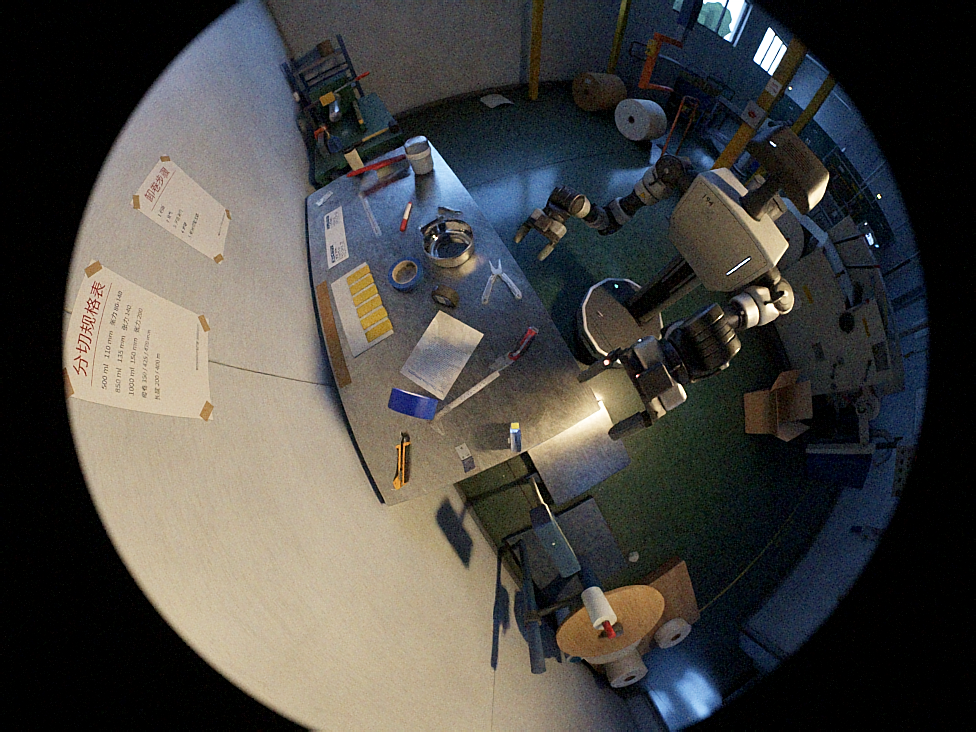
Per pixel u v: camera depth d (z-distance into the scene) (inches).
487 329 27.67
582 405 25.40
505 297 28.49
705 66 73.38
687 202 19.03
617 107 74.19
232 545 5.99
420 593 18.17
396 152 36.68
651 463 52.98
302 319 26.39
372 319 28.20
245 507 8.68
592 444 52.26
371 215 32.58
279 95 26.19
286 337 21.92
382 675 6.03
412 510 29.33
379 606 12.53
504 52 71.69
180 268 8.65
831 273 26.81
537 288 64.88
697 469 51.32
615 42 58.19
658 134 73.56
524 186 74.22
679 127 90.80
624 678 20.23
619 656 26.14
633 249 67.42
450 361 26.93
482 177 75.91
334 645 6.08
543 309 28.02
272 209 24.31
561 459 51.78
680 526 47.39
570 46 71.65
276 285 22.59
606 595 23.86
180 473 5.25
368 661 6.60
